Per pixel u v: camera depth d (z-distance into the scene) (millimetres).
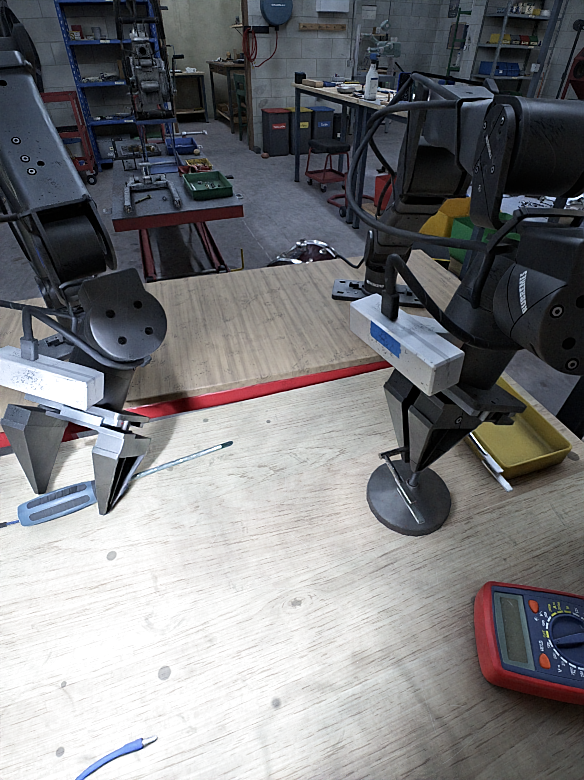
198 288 845
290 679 309
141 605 350
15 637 328
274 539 398
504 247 264
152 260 2404
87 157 3860
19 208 345
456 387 280
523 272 226
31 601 350
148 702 297
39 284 582
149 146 2743
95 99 4350
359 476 455
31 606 347
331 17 4560
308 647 327
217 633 334
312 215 3352
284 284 860
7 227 3173
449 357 231
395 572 374
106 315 318
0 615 340
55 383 304
